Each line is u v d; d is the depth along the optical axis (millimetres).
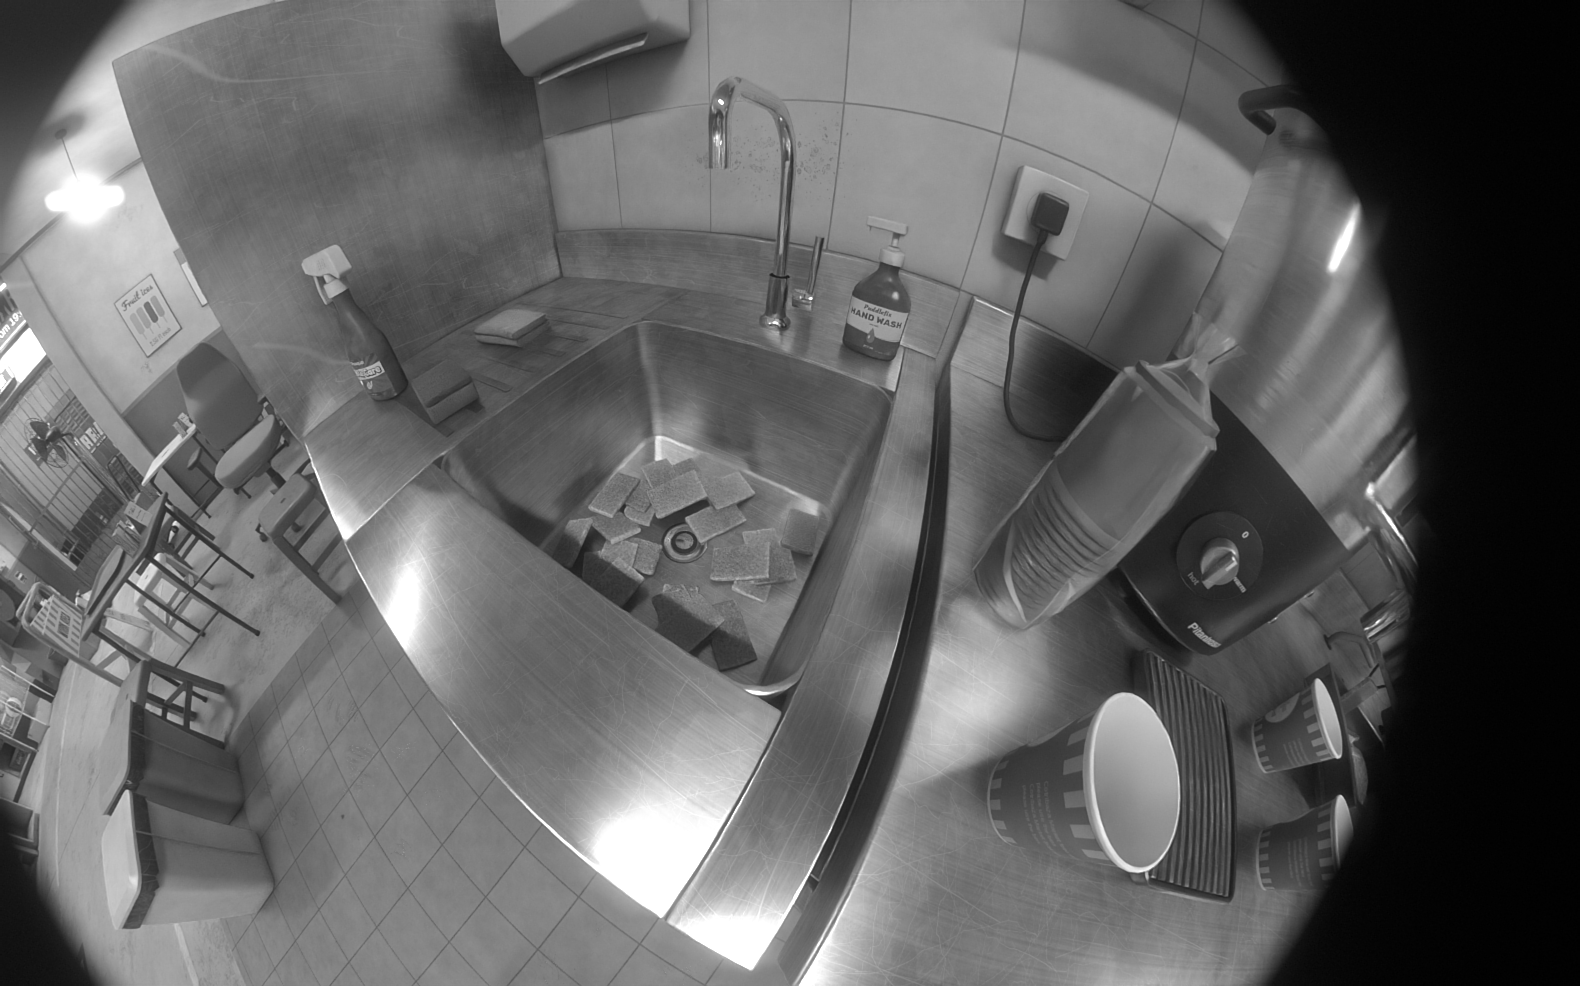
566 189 561
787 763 152
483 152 422
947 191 279
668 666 188
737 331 452
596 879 663
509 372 414
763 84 296
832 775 146
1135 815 57
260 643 1003
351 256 344
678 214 502
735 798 144
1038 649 167
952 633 185
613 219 567
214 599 1123
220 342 1449
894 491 262
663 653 193
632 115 402
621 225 569
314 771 729
